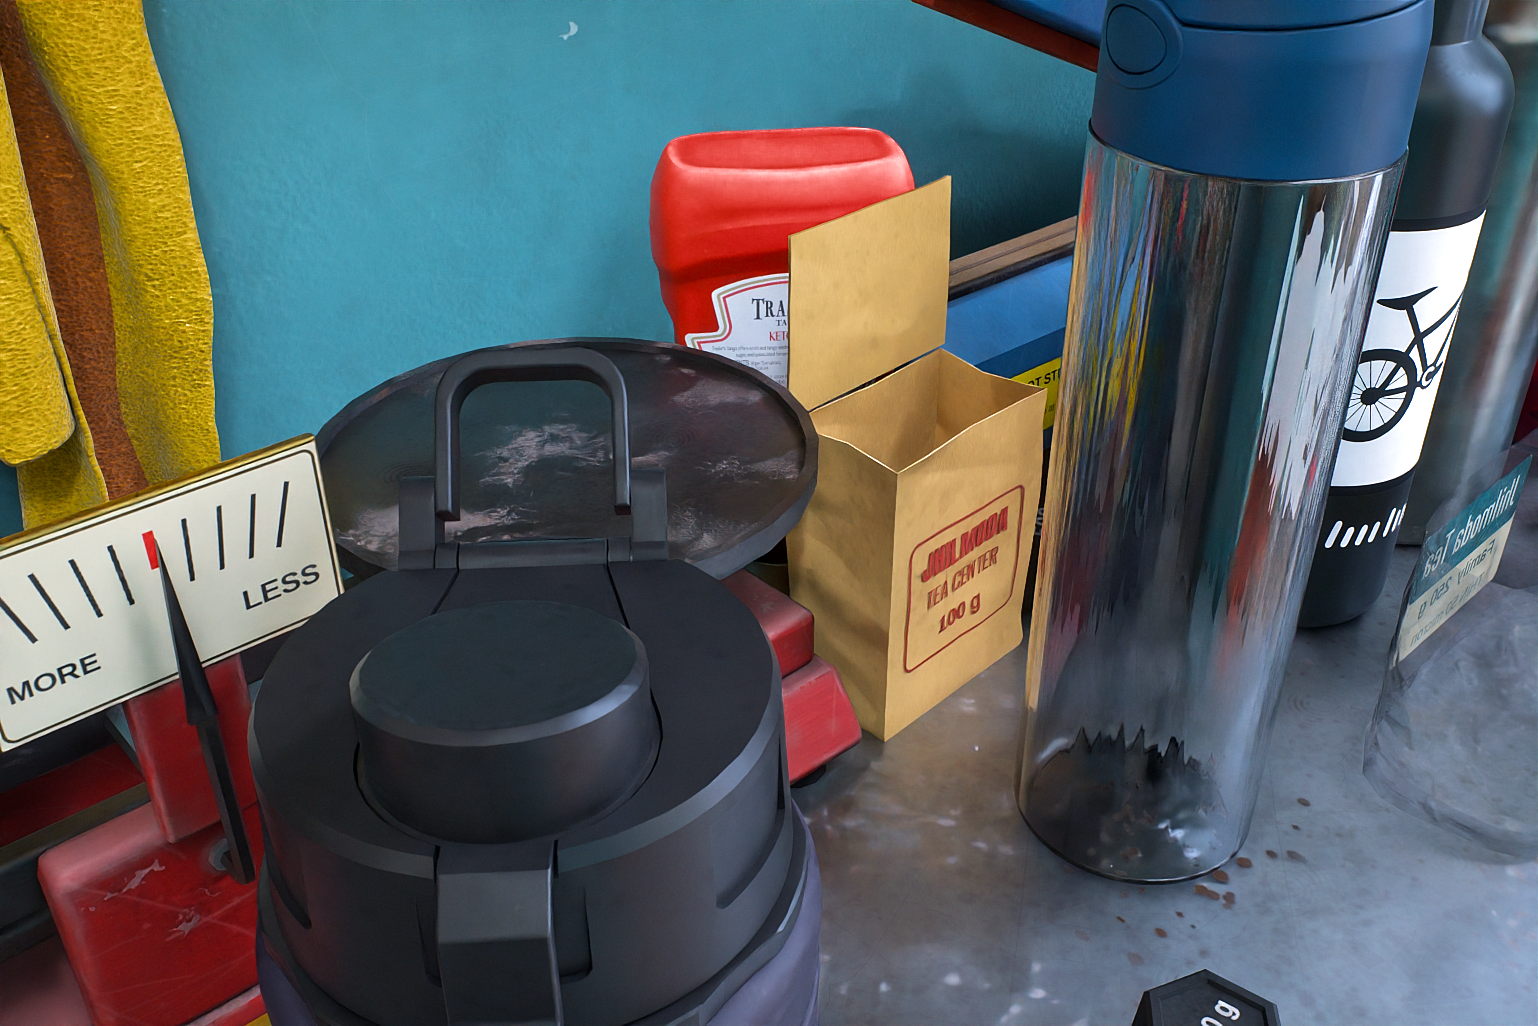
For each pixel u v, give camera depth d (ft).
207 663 0.961
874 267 1.446
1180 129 0.998
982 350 1.866
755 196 1.439
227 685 0.982
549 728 0.671
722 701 0.783
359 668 0.725
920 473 1.388
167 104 1.392
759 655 0.818
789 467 1.297
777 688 0.801
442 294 1.764
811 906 0.862
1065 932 1.313
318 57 1.545
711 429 1.358
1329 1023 1.228
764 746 0.766
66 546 0.864
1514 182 1.571
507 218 1.781
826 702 1.471
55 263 1.433
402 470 1.295
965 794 1.466
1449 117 1.362
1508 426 1.758
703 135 1.534
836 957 1.290
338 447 1.331
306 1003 0.781
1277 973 1.273
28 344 1.362
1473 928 1.315
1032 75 2.315
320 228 1.626
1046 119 2.382
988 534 1.532
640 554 0.902
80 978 1.036
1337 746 1.525
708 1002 0.772
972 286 1.919
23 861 1.023
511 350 0.922
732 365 1.453
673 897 0.732
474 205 1.743
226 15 1.466
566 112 1.775
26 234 1.329
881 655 1.483
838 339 1.445
